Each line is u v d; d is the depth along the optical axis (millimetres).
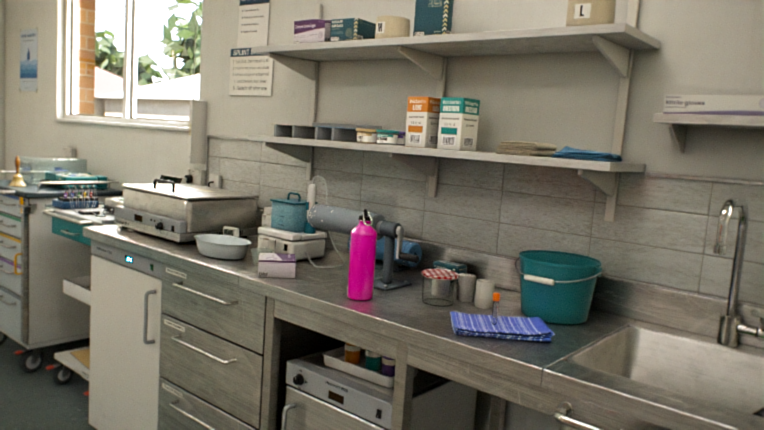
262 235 2281
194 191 2589
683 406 1153
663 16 1682
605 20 1559
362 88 2385
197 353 2142
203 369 2123
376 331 1592
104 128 3704
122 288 2484
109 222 2769
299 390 1884
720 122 1469
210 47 2995
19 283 3224
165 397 2287
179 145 3202
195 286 2132
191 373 2171
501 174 2020
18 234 3204
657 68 1698
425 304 1750
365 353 1982
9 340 3762
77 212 3006
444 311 1691
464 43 1815
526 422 1999
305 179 2613
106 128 3688
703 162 1635
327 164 2525
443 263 2059
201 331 2121
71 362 3097
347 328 1682
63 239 3301
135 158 3490
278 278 1939
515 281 1980
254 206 2604
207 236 2298
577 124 1848
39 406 2936
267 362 1904
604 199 1808
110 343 2568
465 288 1801
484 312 1709
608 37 1568
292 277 1954
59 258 3298
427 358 1514
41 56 4225
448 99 1873
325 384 1804
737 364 1513
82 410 2926
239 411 2003
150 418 2388
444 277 1716
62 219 3022
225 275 1994
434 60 2085
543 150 1720
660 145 1701
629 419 1207
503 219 2022
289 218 2473
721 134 1605
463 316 1616
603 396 1220
